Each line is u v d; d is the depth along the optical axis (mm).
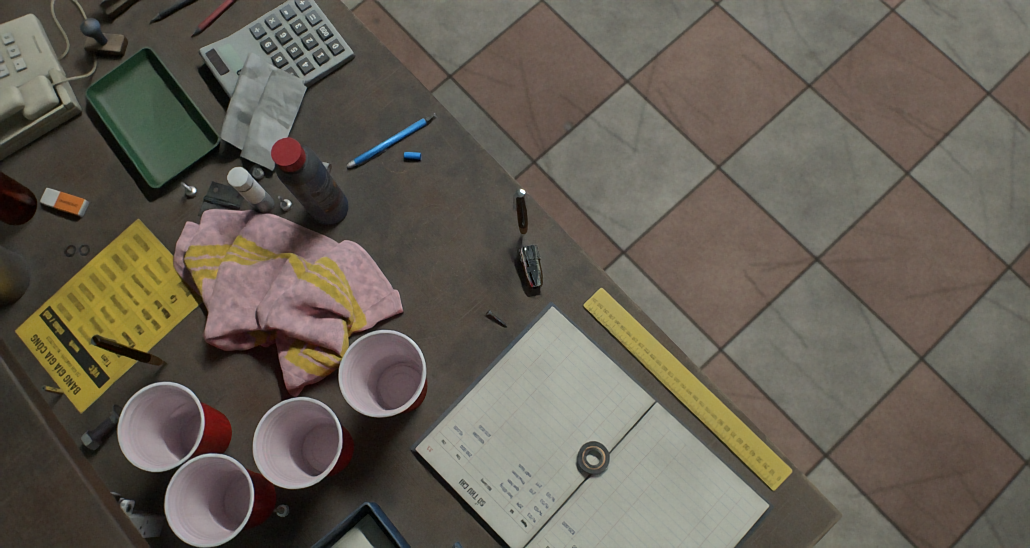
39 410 471
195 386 997
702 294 1774
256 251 1025
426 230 1039
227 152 1076
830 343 1737
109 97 1099
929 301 1753
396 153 1067
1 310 1031
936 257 1777
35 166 1081
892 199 1814
